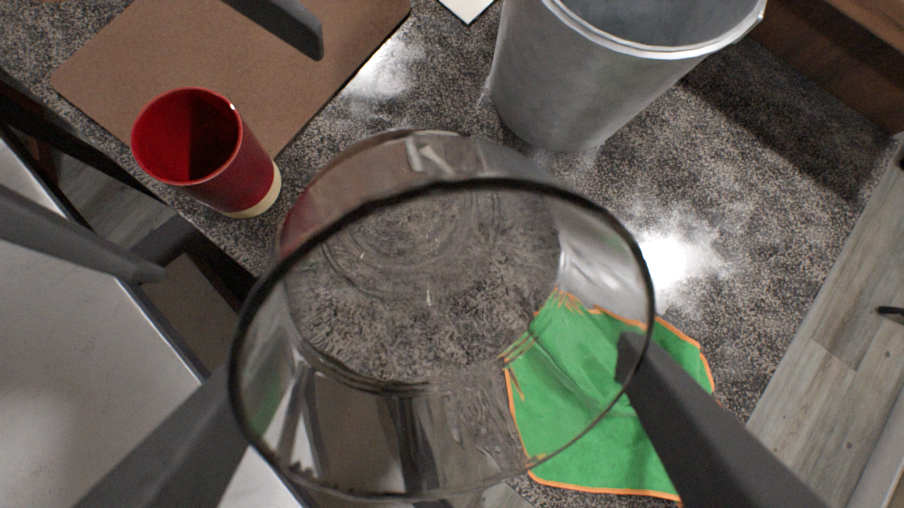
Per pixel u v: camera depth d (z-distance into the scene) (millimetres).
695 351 392
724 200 471
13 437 478
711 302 445
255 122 443
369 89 466
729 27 317
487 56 486
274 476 490
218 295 1045
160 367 505
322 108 457
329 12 477
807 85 511
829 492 1303
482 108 471
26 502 466
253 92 450
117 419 490
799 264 461
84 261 91
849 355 1400
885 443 1321
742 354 436
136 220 1314
